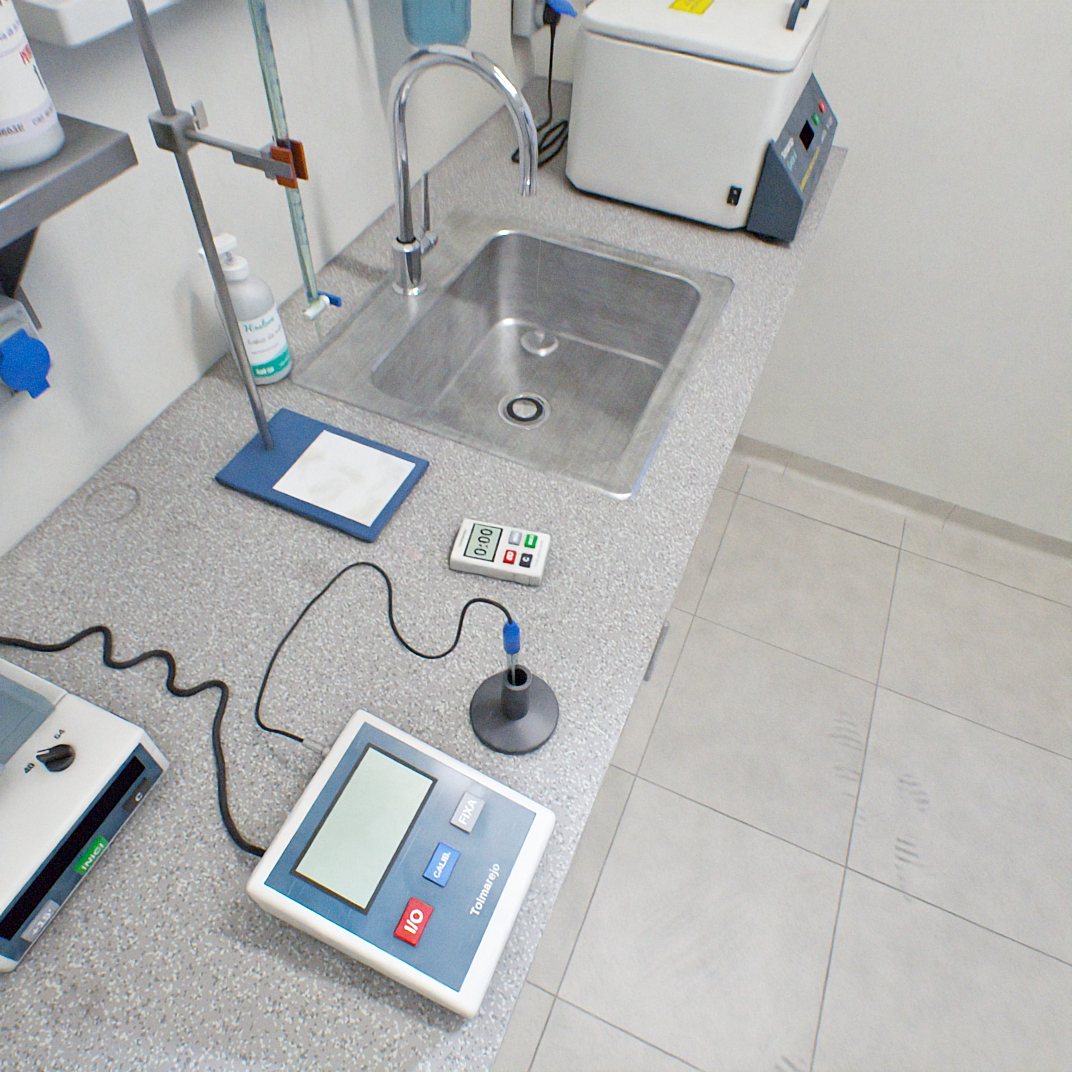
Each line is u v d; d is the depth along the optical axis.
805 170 1.313
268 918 0.654
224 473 0.945
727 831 1.610
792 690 1.822
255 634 0.822
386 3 1.170
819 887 1.551
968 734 1.775
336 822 0.641
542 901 0.673
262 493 0.928
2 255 0.715
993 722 1.797
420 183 1.423
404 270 1.172
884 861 1.588
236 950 0.638
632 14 1.219
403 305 1.188
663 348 1.373
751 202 1.323
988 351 1.781
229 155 0.982
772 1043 1.382
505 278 1.394
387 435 1.016
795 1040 1.386
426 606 0.855
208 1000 0.615
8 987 0.614
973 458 1.991
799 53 1.166
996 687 1.855
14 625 0.815
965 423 1.931
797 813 1.641
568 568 0.897
